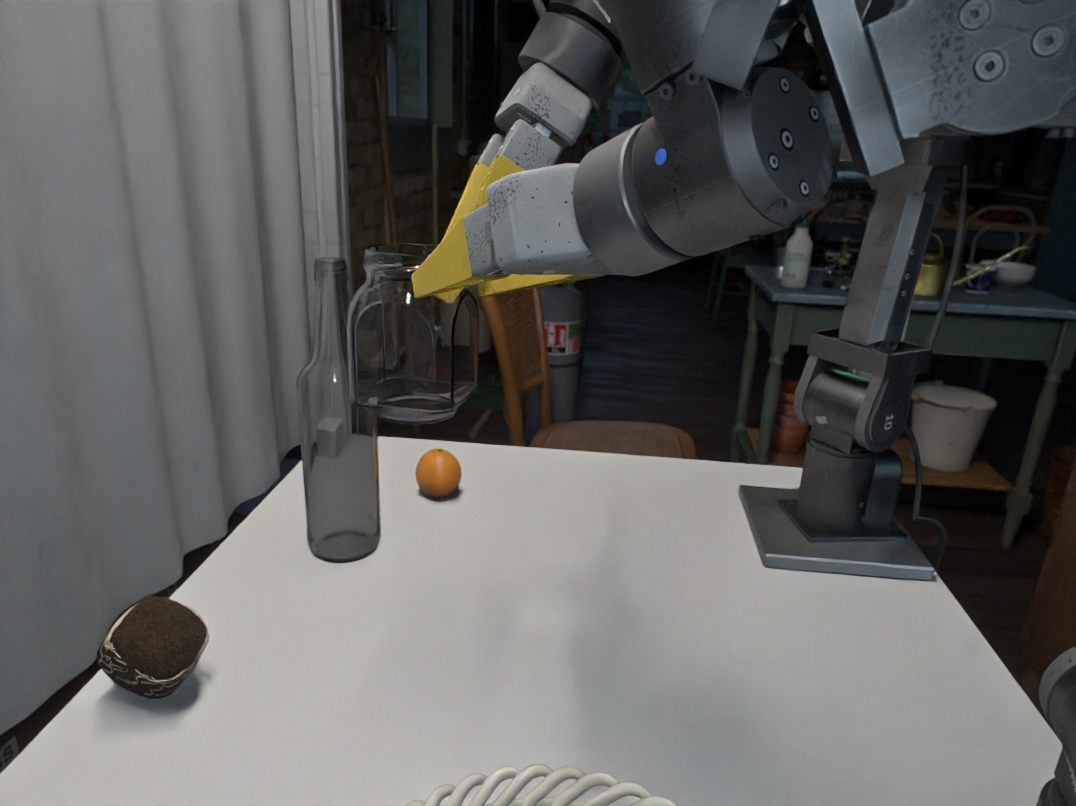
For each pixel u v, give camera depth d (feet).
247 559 2.236
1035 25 0.723
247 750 1.560
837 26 0.800
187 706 1.669
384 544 2.348
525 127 1.391
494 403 11.517
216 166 2.214
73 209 1.675
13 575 1.547
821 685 1.821
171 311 2.045
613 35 1.474
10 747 2.039
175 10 1.993
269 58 2.550
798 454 8.433
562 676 1.812
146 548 2.009
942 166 2.063
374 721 1.650
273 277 2.741
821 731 1.678
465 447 3.088
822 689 1.807
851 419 2.257
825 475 2.364
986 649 1.979
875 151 0.827
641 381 12.877
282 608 2.018
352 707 1.687
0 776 1.474
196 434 2.189
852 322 2.274
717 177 0.867
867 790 1.530
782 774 1.559
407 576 2.187
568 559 2.310
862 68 0.806
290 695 1.714
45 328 1.588
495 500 2.658
